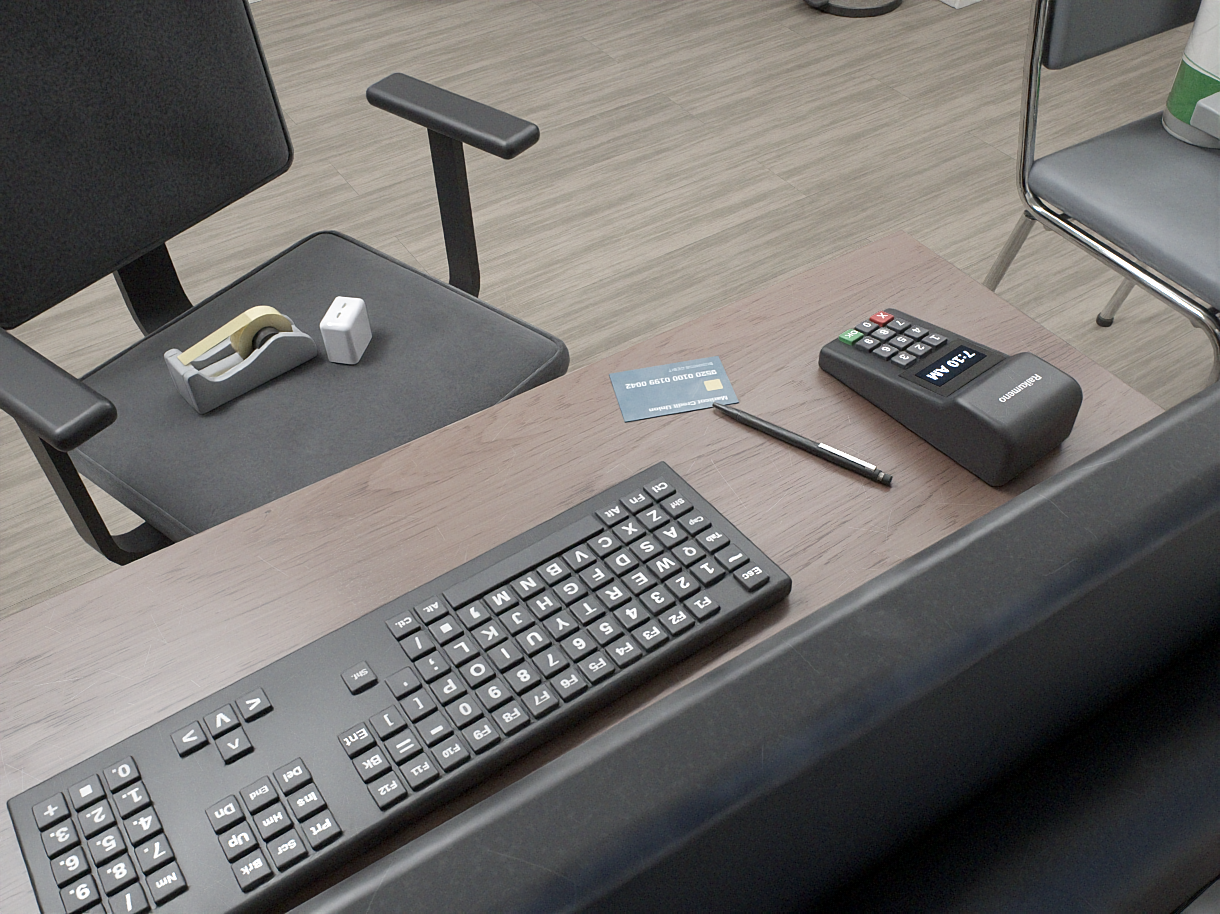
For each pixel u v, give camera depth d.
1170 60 2.697
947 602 0.154
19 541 1.740
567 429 0.811
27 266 1.196
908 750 0.164
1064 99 2.583
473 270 1.448
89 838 0.588
